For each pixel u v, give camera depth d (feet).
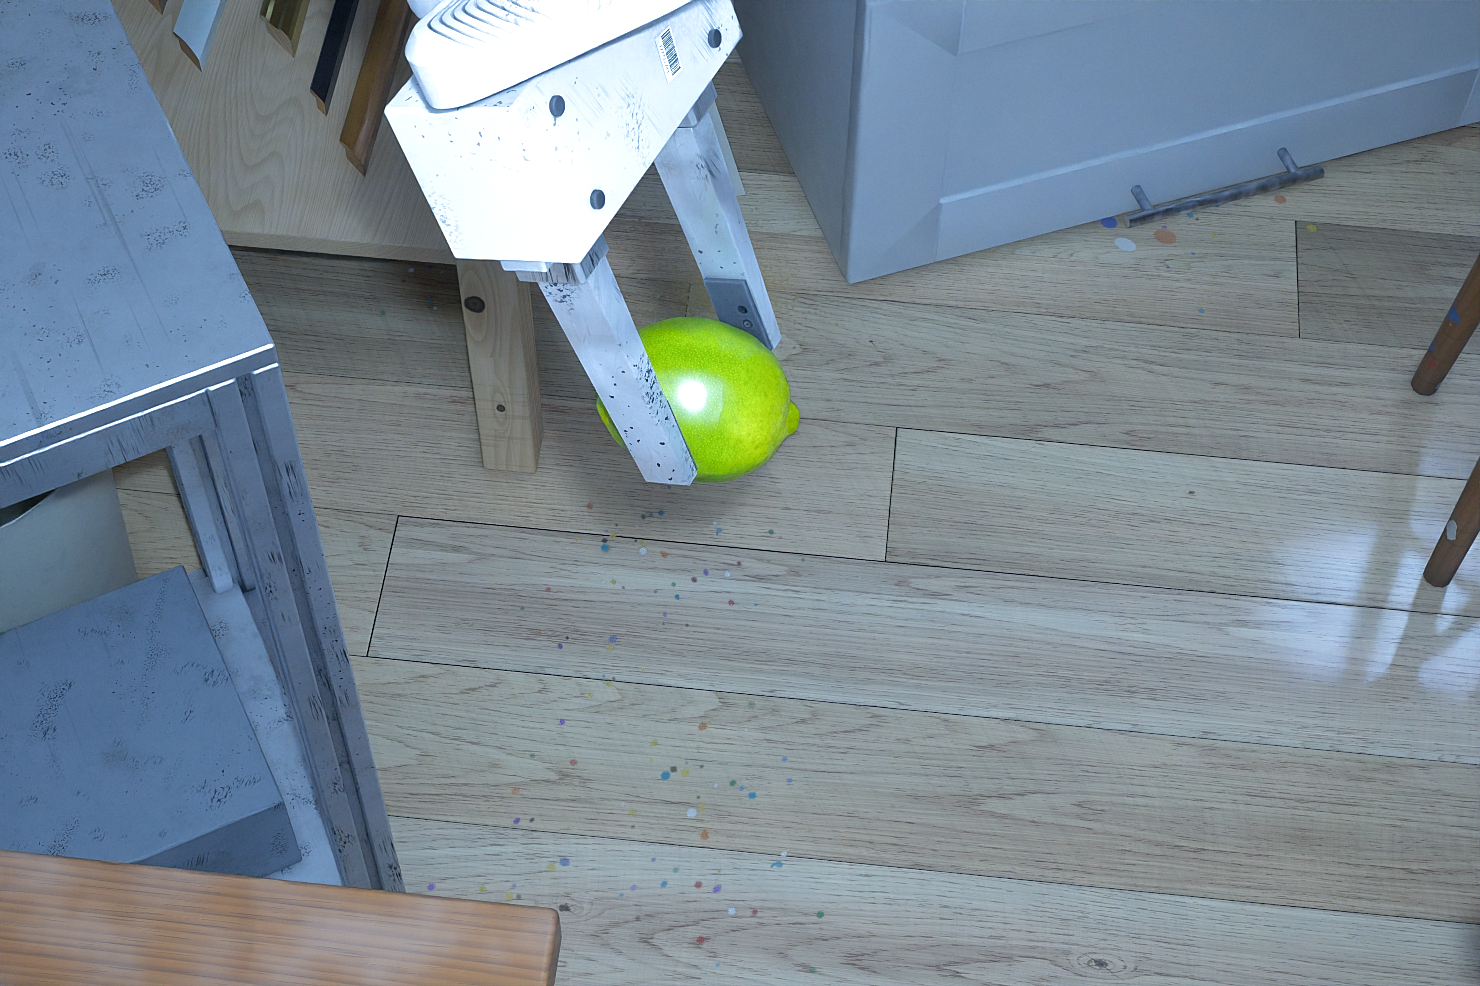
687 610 7.058
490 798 6.703
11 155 4.372
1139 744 6.816
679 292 7.729
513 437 7.175
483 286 6.602
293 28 6.911
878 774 6.756
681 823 6.665
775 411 2.728
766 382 2.715
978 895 6.549
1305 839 6.652
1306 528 7.238
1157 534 7.222
